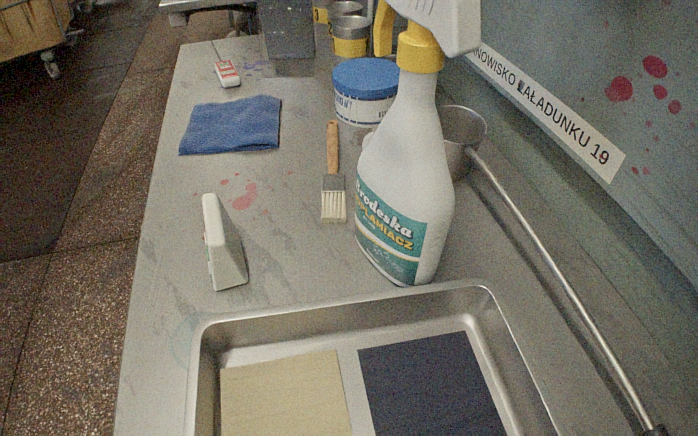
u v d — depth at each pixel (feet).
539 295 1.193
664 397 0.932
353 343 1.086
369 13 3.106
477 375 0.999
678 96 0.836
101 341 4.087
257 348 1.077
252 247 1.363
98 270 4.802
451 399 0.955
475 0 0.664
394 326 1.115
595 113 1.124
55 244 5.151
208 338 0.996
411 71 0.802
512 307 1.166
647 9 0.856
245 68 2.447
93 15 13.556
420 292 1.041
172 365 1.055
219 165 1.712
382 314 1.079
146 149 6.731
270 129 1.866
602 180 1.148
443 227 1.016
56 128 7.450
